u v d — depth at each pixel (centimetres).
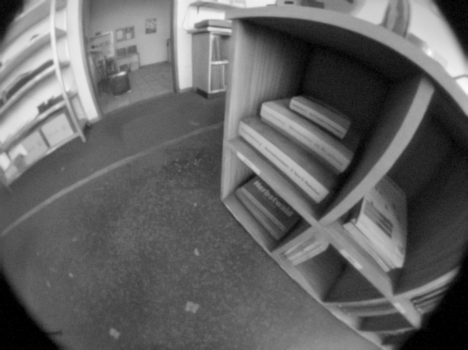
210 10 130.6
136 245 52.6
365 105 35.1
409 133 8.4
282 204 57.1
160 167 89.7
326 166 29.9
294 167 31.1
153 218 64.7
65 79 74.5
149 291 38.2
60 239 37.2
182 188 79.5
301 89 54.8
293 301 38.7
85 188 68.0
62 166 75.8
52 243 32.1
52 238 34.2
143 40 354.8
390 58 8.8
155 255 51.3
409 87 8.2
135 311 28.8
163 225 63.0
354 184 19.6
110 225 56.2
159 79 254.3
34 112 55.4
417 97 5.9
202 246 58.1
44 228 34.6
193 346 21.9
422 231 11.4
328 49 34.7
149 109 150.4
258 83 38.0
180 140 111.2
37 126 59.4
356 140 30.2
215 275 48.7
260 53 31.5
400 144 9.9
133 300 32.6
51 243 31.6
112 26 246.4
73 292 20.1
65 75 72.0
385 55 9.2
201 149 103.7
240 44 26.8
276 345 22.3
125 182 77.8
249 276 49.0
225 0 127.7
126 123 127.4
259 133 37.0
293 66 42.4
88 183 71.3
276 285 45.4
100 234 50.8
